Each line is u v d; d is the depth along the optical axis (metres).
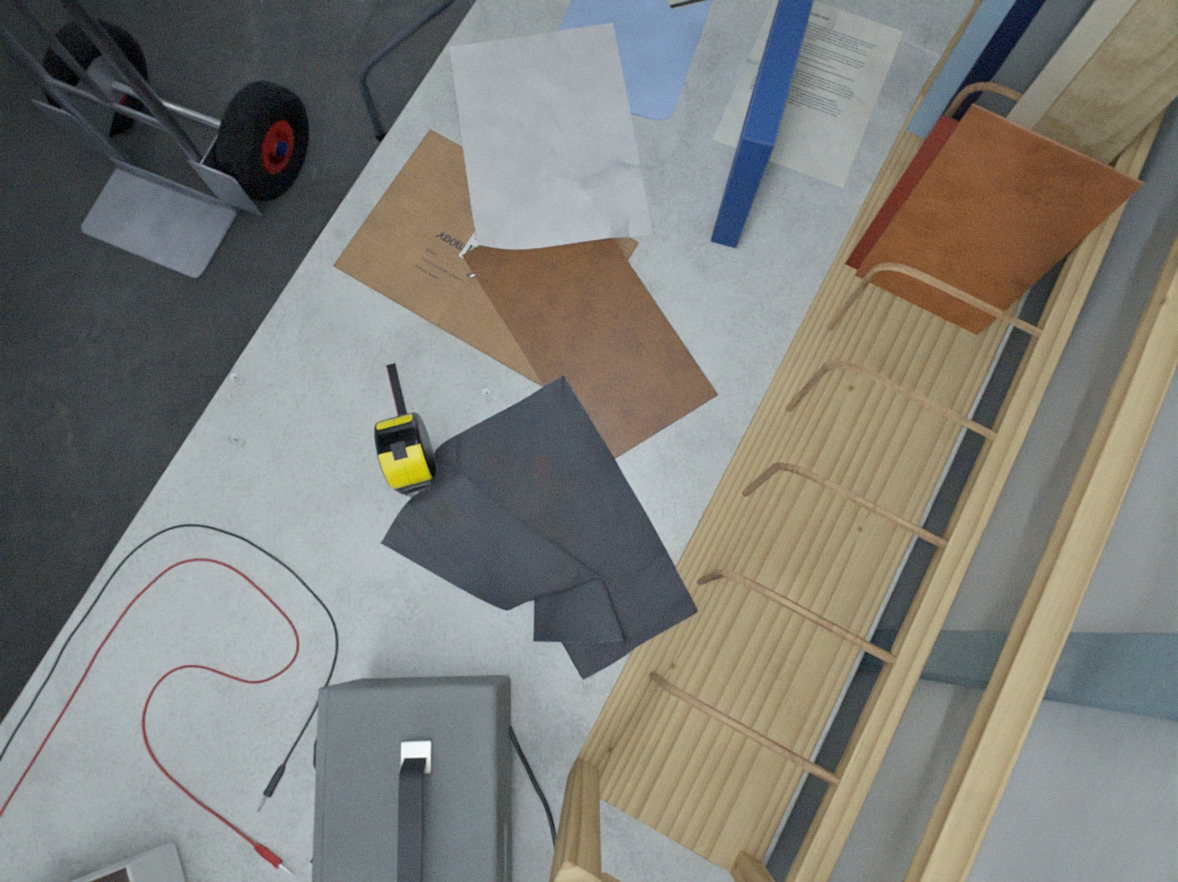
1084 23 0.703
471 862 0.709
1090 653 0.519
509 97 1.031
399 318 0.971
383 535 0.917
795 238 0.988
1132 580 0.552
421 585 0.905
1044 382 0.736
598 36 1.047
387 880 0.707
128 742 0.872
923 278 0.761
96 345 1.923
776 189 1.002
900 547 0.893
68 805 0.858
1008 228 0.789
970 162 0.746
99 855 0.848
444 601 0.901
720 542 0.896
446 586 0.904
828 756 0.940
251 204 1.880
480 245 0.976
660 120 1.024
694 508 0.920
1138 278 0.786
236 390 0.954
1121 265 0.842
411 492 0.906
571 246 0.977
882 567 0.889
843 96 1.028
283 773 0.860
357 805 0.720
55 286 1.956
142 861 0.780
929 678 0.765
